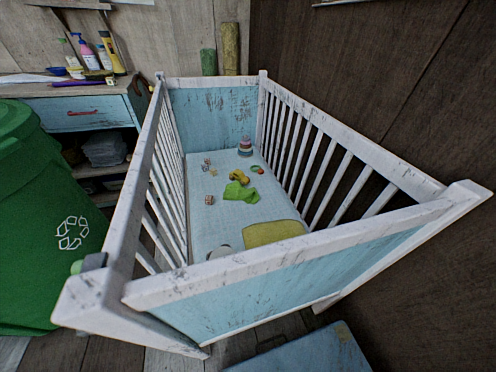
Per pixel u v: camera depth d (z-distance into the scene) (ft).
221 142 4.177
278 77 3.140
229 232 2.466
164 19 3.554
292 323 2.881
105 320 0.588
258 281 0.956
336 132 1.856
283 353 1.686
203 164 3.431
